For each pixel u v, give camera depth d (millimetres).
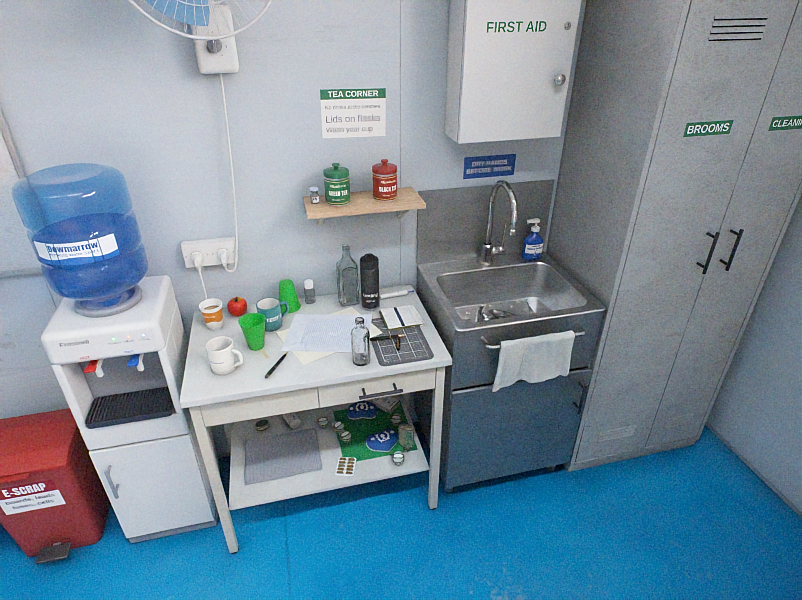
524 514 2039
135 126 1550
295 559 1880
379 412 2216
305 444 2055
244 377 1576
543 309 2033
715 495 2115
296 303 1889
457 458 1957
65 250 1350
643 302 1804
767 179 1662
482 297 2052
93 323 1486
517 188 1962
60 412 1876
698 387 2127
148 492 1805
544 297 2074
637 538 1951
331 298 1969
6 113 1455
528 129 1698
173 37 1461
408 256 2004
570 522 2009
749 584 1802
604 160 1696
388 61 1631
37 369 1865
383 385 1662
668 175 1560
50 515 1797
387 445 2021
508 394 1848
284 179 1738
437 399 1755
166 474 1784
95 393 1693
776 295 2011
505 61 1569
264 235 1820
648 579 1817
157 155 1605
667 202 1611
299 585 1799
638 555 1893
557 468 2232
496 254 2090
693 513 2043
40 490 1725
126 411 1671
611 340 1861
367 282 1830
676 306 1855
